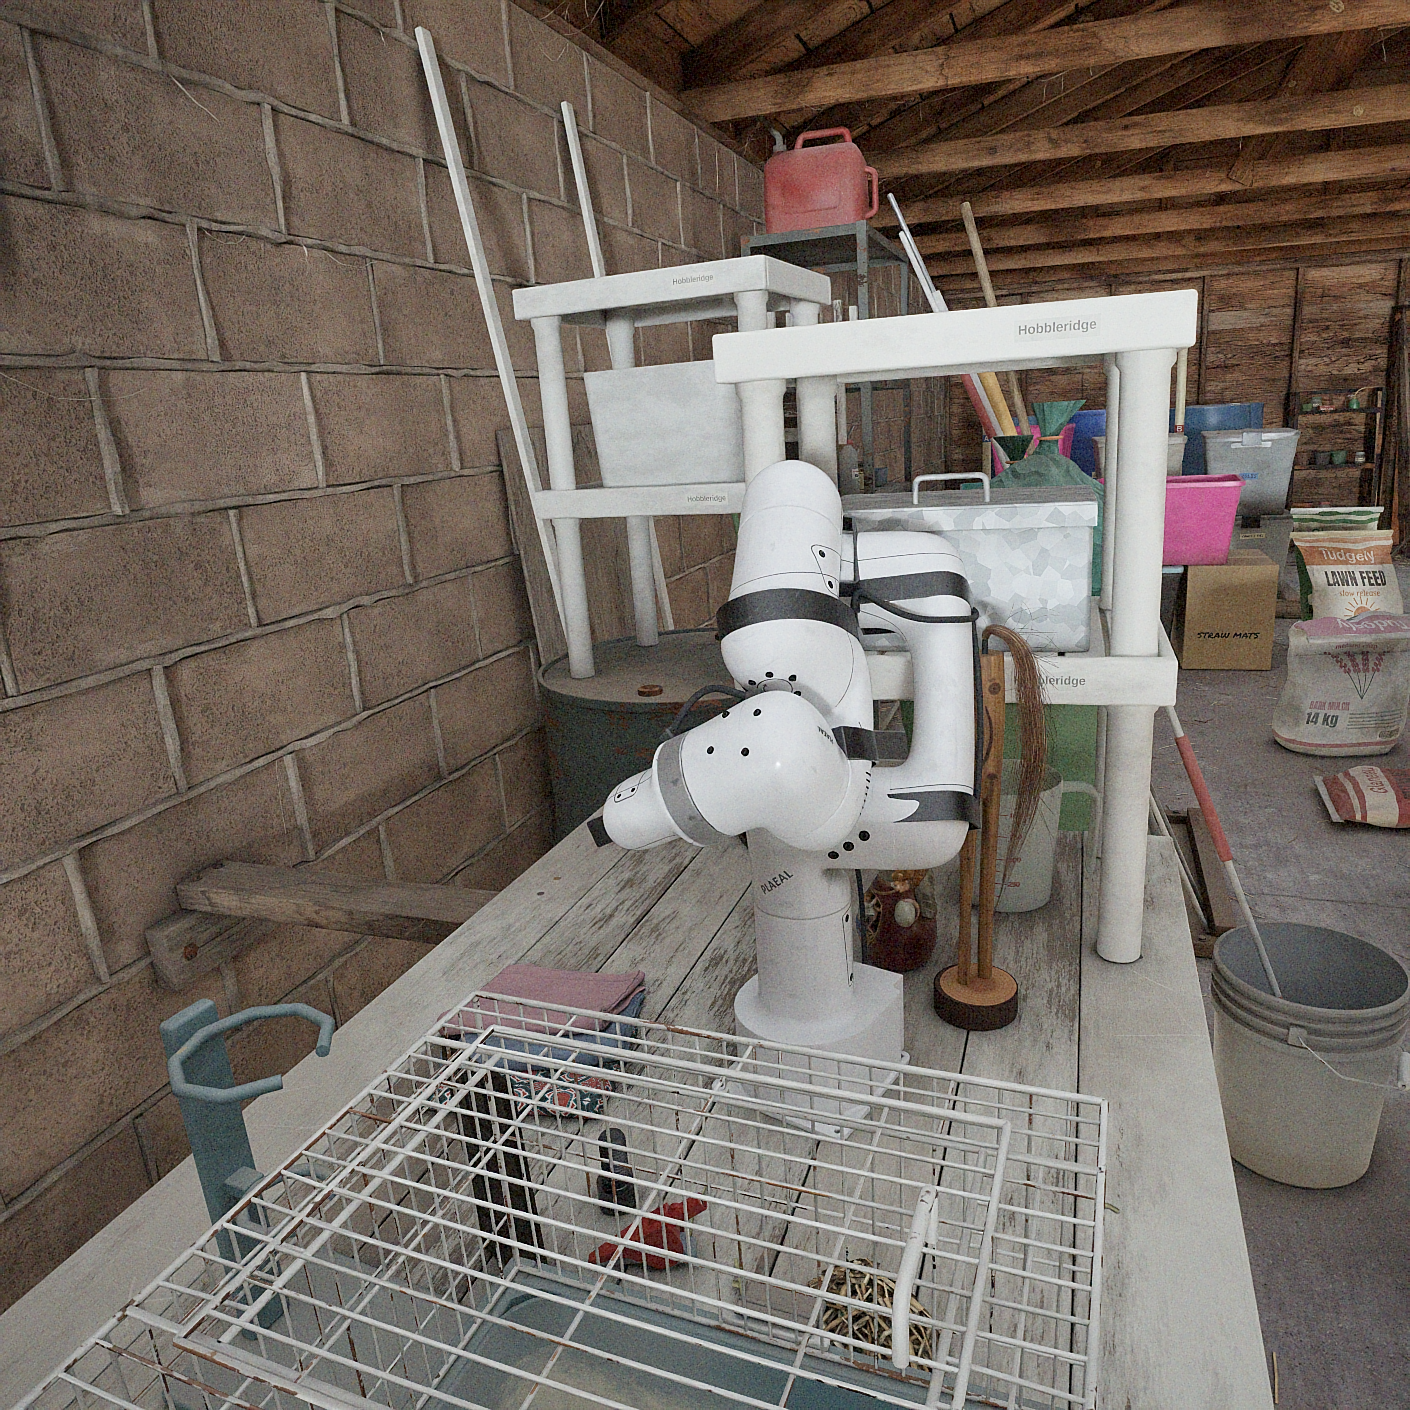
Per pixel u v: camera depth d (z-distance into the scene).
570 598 1.688
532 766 2.418
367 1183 0.456
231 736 1.549
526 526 2.296
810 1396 0.507
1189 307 0.812
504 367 2.028
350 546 1.789
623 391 1.596
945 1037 0.911
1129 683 0.910
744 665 0.678
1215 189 4.952
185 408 1.446
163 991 1.441
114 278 1.328
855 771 0.672
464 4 2.044
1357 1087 1.634
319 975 1.737
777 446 0.976
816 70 3.238
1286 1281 1.532
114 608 1.349
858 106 4.350
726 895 1.216
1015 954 1.039
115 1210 1.371
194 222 1.440
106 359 1.323
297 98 1.623
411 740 1.975
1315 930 1.844
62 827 1.288
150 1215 0.755
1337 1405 1.332
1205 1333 0.599
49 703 1.267
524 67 2.273
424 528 1.989
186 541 1.456
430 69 1.904
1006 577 0.978
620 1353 0.549
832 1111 0.808
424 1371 0.600
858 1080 0.438
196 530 1.472
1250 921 1.755
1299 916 2.598
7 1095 1.225
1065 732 1.721
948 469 9.304
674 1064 0.447
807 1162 0.382
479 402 2.155
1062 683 0.929
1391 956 1.725
